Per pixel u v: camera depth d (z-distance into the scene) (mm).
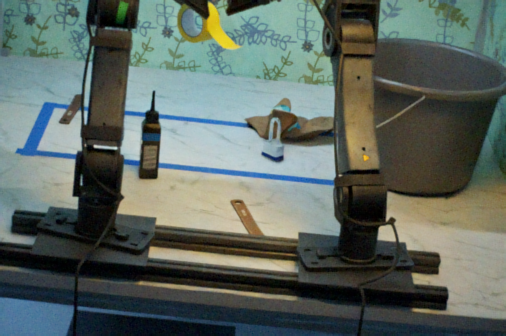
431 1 3019
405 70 2685
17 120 2692
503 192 2589
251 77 3104
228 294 2072
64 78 2971
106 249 2092
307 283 2057
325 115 2910
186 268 2072
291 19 3046
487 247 2333
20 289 2099
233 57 3086
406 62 2681
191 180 2486
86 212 2092
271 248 2195
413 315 2078
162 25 3060
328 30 2138
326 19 2087
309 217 2380
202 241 2193
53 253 2058
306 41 3066
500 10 2863
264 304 2077
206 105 2892
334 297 2082
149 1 3038
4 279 2073
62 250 2071
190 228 2213
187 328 2733
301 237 2210
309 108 2943
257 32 3061
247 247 2201
